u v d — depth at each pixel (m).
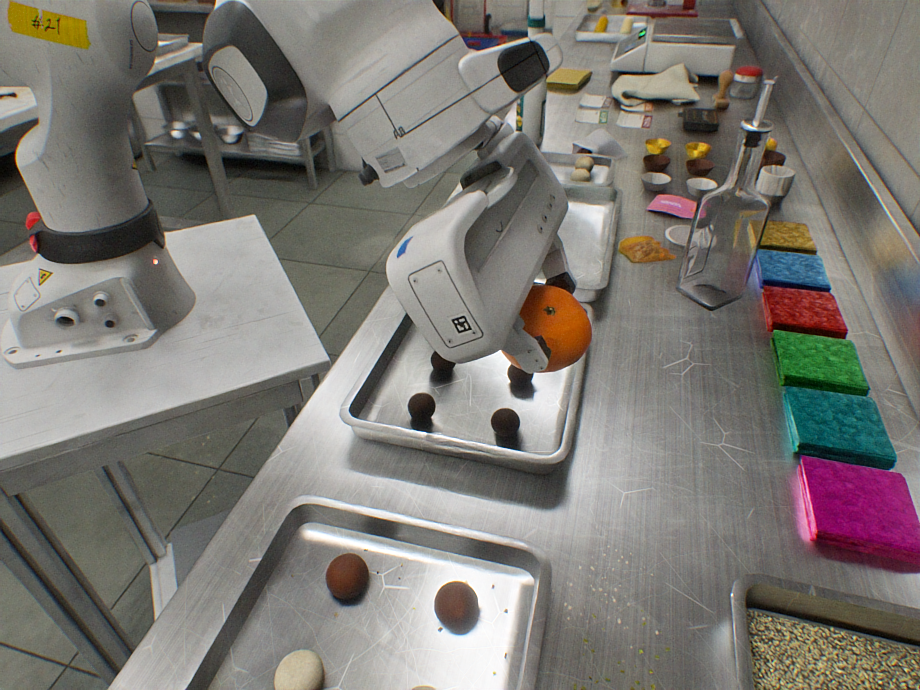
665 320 0.731
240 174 3.357
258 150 3.172
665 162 1.112
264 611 0.443
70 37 0.538
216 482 1.637
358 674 0.407
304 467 0.556
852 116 0.965
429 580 0.461
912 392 0.608
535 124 1.176
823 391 0.603
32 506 0.672
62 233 0.660
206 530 1.219
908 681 0.389
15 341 0.723
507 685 0.400
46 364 0.701
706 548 0.483
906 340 0.637
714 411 0.606
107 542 1.493
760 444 0.570
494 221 0.372
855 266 0.801
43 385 0.673
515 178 0.375
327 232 2.788
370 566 0.471
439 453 0.560
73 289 0.683
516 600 0.447
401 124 0.329
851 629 0.420
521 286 0.370
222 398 0.665
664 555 0.479
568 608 0.445
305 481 0.543
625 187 1.043
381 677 0.405
